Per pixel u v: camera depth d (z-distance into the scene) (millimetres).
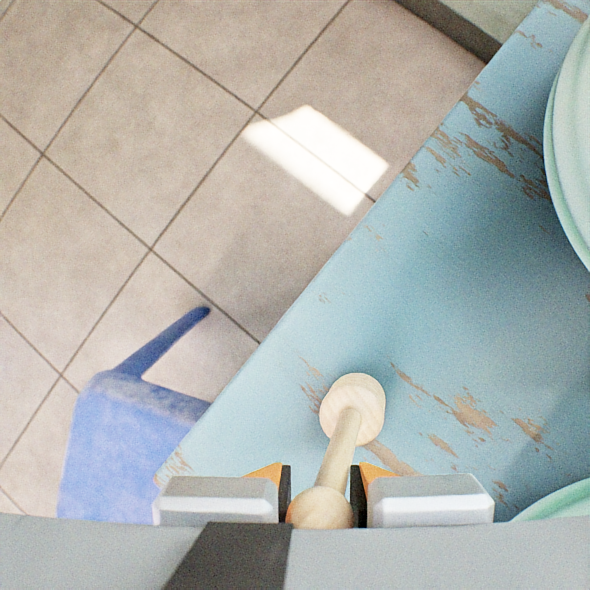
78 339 1010
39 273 1022
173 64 963
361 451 201
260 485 89
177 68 962
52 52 1008
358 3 902
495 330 191
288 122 929
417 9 864
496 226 190
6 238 1034
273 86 932
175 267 971
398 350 198
